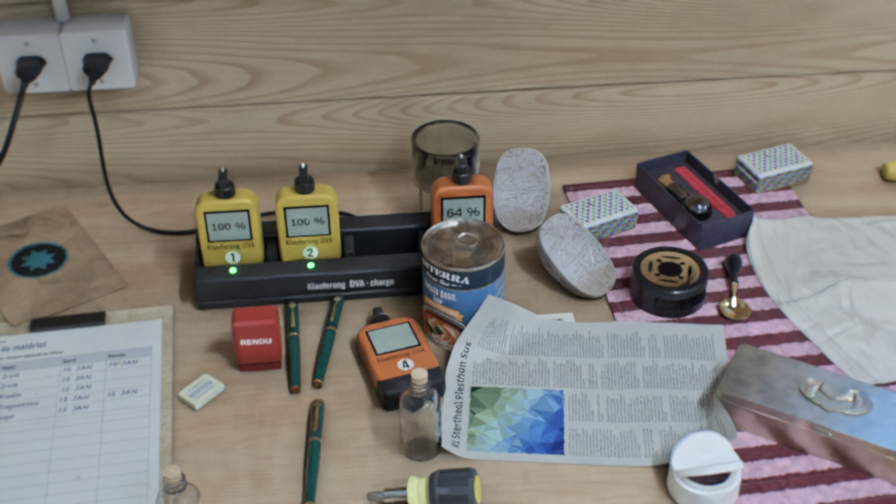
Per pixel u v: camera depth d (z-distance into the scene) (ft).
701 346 4.391
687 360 4.334
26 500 3.842
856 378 4.253
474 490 3.734
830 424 3.900
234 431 4.091
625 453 4.008
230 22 4.813
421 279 4.587
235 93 5.004
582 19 4.958
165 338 4.434
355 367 4.332
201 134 5.105
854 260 4.787
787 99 5.287
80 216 5.040
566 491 3.885
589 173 5.277
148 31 4.802
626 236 4.903
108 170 5.165
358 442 4.051
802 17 5.052
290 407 4.178
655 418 4.113
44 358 4.351
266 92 5.016
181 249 4.866
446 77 5.057
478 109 5.164
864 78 5.262
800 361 4.332
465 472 3.751
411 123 5.173
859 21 5.090
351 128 5.159
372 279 4.564
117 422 4.105
